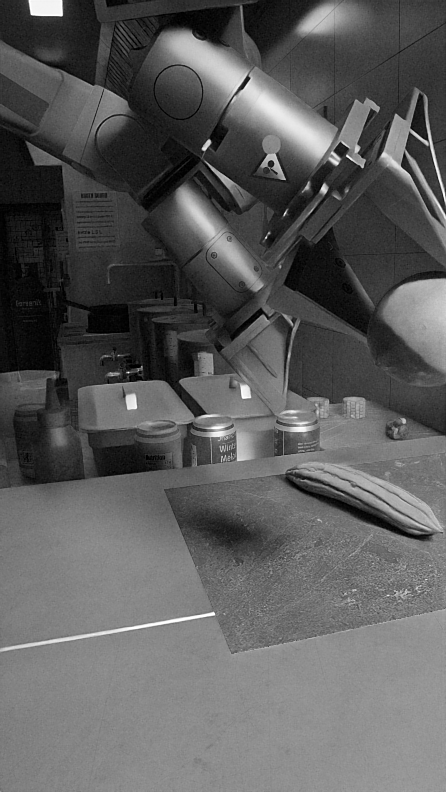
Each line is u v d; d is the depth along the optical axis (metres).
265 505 0.568
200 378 1.151
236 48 0.324
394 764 0.267
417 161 0.303
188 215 0.438
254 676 0.332
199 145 0.301
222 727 0.295
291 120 0.288
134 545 0.497
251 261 0.460
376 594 0.409
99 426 0.840
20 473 0.934
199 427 0.780
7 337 5.505
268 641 0.362
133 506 0.578
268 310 0.463
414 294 0.283
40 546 0.499
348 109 0.313
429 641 0.356
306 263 0.340
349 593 0.412
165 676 0.335
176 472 0.668
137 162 0.414
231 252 0.451
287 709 0.306
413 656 0.343
